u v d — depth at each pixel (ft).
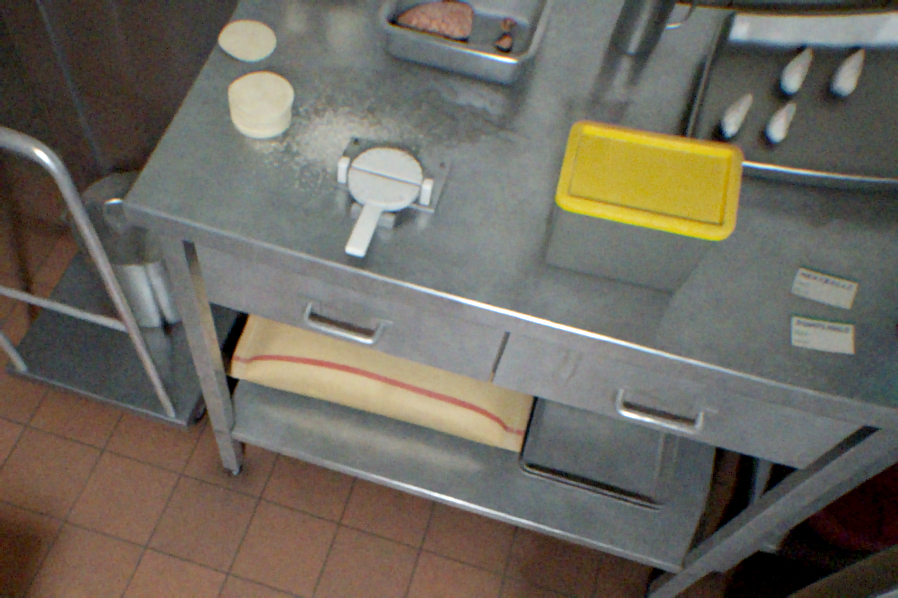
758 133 3.461
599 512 4.860
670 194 2.831
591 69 3.630
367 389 4.769
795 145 3.430
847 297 3.089
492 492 4.896
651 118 3.506
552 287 3.082
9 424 5.735
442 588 5.301
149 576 5.266
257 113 3.283
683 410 3.280
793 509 3.752
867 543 4.538
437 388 4.757
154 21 4.965
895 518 4.901
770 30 3.627
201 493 5.549
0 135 3.106
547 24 3.748
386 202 3.113
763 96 3.550
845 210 3.282
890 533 4.869
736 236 3.223
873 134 3.440
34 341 5.438
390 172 3.184
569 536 4.802
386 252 3.132
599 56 3.665
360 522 5.494
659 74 3.620
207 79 3.521
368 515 5.520
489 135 3.435
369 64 3.603
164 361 5.408
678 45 3.692
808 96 3.542
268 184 3.267
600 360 3.160
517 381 3.455
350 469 4.942
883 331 3.026
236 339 6.140
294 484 5.607
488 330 3.211
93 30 5.187
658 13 3.522
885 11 3.557
